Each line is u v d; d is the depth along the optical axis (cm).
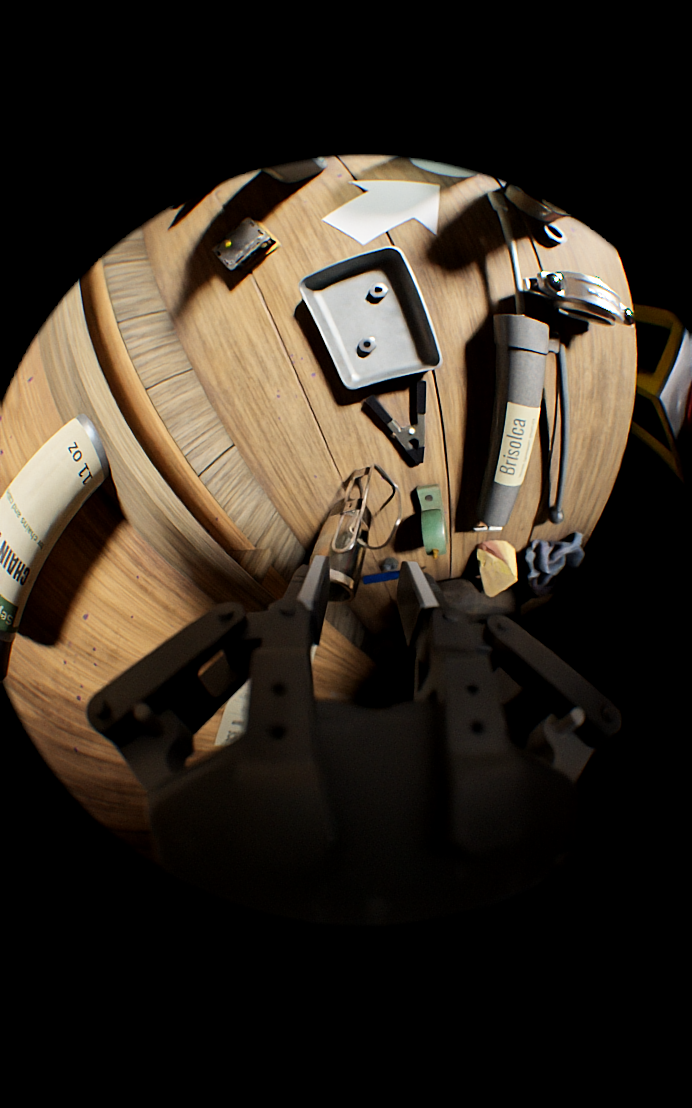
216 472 28.8
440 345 16.9
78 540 9.0
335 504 37.3
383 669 104.8
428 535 30.4
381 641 98.0
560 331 10.0
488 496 25.9
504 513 26.2
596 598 113.2
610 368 9.3
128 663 12.4
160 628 17.8
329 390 23.4
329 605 61.1
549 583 38.3
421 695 5.1
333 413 25.9
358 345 18.3
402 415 24.6
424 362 18.5
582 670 87.7
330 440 29.1
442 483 31.0
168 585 19.9
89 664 7.6
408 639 8.1
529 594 48.7
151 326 10.5
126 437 8.0
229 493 31.5
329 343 17.1
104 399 5.4
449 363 18.3
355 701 68.6
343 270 10.7
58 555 6.5
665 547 74.2
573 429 18.3
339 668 60.2
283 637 5.2
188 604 22.3
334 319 16.0
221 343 17.9
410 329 15.9
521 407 15.6
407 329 16.0
